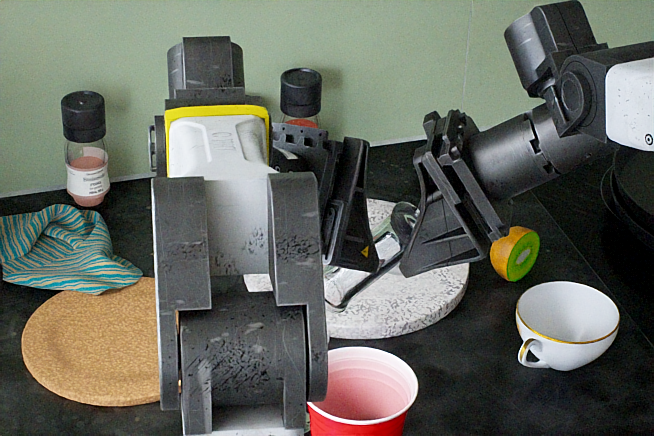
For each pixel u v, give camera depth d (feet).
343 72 5.628
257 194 2.802
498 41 5.766
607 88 3.531
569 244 5.321
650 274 5.185
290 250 2.707
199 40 3.656
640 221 5.426
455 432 4.485
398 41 5.629
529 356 4.793
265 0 5.370
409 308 4.895
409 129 5.858
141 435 4.432
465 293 5.062
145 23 5.275
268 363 2.679
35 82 5.267
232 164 2.890
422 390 4.639
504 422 4.528
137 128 5.489
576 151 3.839
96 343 4.729
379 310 4.881
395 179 5.642
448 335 4.870
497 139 3.911
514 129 3.895
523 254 5.084
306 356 2.731
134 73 5.366
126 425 4.466
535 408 4.586
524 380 4.694
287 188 2.729
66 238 5.179
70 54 5.251
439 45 5.694
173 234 2.689
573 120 3.654
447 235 4.011
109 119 5.434
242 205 2.805
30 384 4.607
